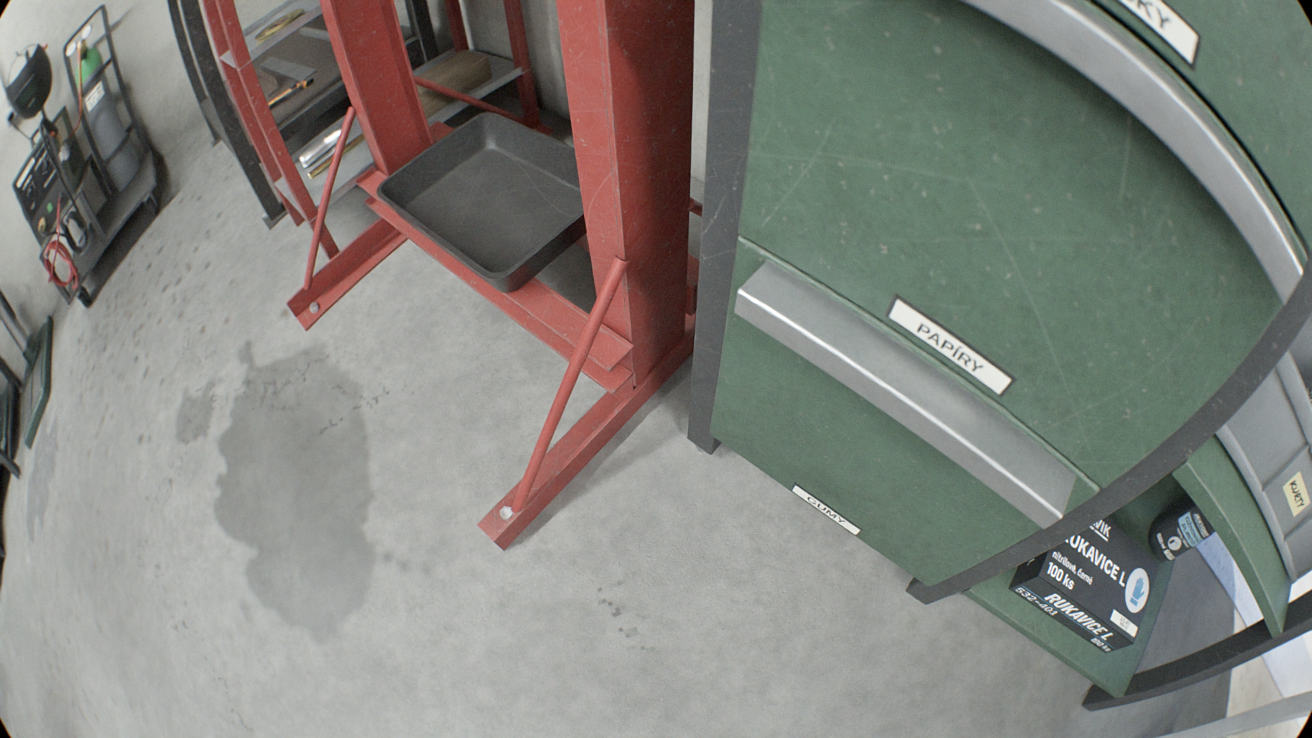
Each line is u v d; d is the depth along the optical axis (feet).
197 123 4.810
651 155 1.573
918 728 1.823
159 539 2.191
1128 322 0.644
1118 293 0.633
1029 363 0.881
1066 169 0.586
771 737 1.879
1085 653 1.485
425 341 2.860
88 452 2.431
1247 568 0.519
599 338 2.215
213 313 3.047
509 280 2.211
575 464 2.408
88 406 2.659
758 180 1.070
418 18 3.376
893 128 0.774
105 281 3.448
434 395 2.699
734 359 1.624
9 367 2.387
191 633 1.922
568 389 1.993
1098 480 0.888
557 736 1.899
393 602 2.175
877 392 1.095
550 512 2.406
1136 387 0.692
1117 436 0.787
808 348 1.157
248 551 2.238
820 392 1.445
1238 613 1.470
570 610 2.188
